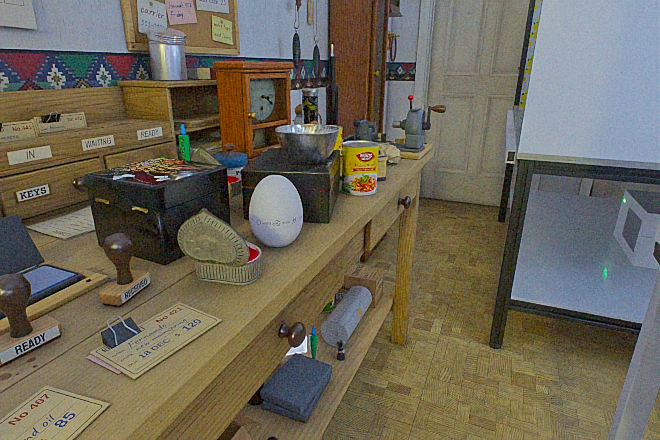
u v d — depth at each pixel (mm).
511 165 2746
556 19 1184
